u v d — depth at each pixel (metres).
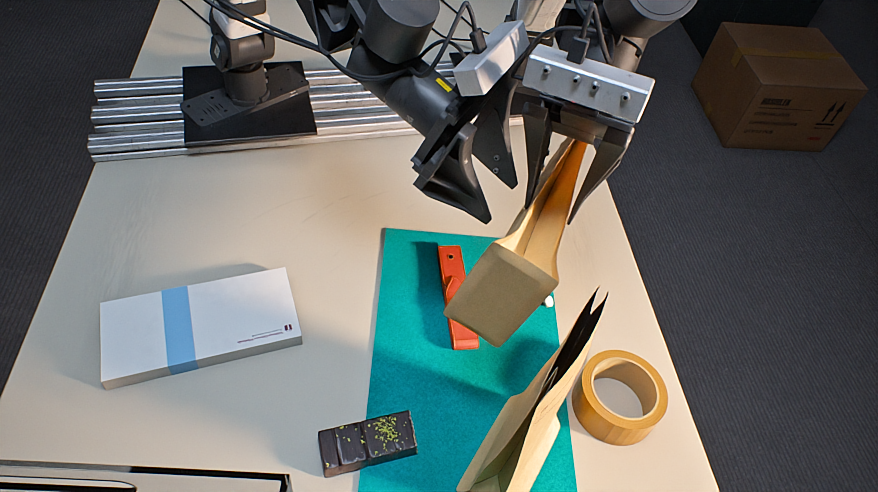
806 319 1.857
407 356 0.774
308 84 1.035
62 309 0.765
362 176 0.976
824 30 3.053
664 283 1.884
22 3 2.429
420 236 0.905
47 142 1.967
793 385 1.701
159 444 0.674
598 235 0.952
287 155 0.987
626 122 0.499
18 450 0.654
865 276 2.001
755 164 2.312
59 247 1.716
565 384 0.514
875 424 1.653
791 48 2.316
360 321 0.803
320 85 1.093
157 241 0.848
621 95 0.440
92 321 0.759
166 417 0.693
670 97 2.534
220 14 0.854
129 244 0.840
